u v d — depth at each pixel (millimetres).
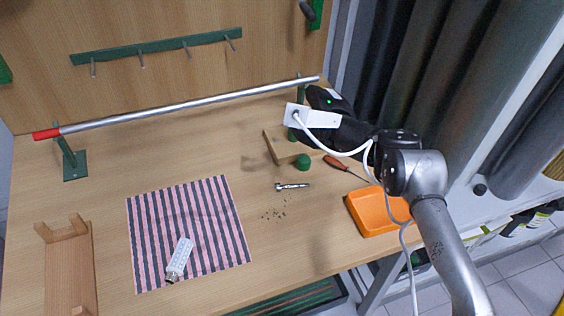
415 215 472
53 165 1050
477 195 1391
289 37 1203
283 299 1499
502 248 1744
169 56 1102
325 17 1196
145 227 937
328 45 1311
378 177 595
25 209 957
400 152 514
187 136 1140
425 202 466
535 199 1393
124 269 868
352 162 1101
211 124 1176
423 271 1634
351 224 968
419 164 499
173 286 847
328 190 1033
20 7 877
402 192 510
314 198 1015
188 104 1029
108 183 1019
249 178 1048
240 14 1086
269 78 1295
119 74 1087
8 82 953
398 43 1367
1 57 927
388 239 945
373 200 1013
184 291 841
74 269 850
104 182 1020
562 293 1775
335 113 670
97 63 1040
